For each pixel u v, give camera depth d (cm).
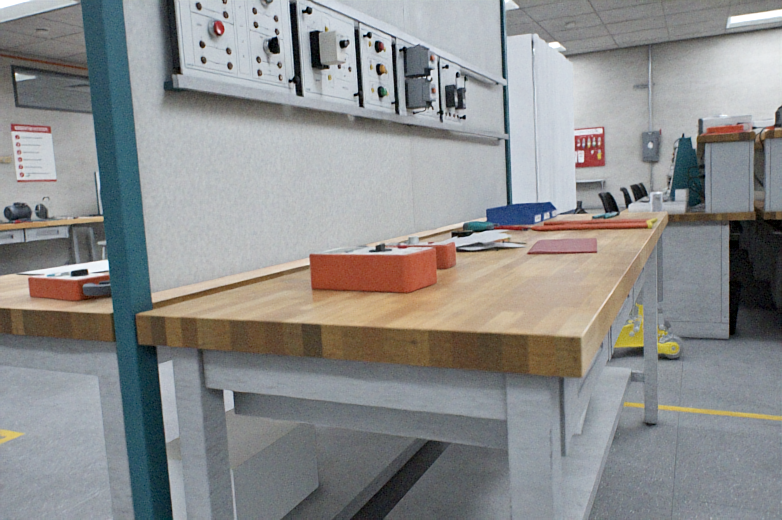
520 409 71.2
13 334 109.4
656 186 833.7
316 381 83.7
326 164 141.5
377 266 97.6
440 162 204.4
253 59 113.2
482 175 244.4
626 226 184.4
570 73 442.0
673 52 806.4
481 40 243.8
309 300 94.1
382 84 159.7
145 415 93.1
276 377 86.4
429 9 196.4
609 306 84.6
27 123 683.3
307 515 158.1
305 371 84.3
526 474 71.8
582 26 699.8
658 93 819.4
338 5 139.4
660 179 830.7
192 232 103.8
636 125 835.0
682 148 415.5
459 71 211.8
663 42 809.8
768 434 243.0
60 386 358.7
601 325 77.5
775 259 452.8
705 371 322.6
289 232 128.5
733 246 803.9
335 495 167.6
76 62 737.6
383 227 167.1
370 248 107.6
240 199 114.8
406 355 73.1
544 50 369.2
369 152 160.1
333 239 144.1
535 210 232.8
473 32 235.1
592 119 857.3
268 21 117.3
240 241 114.7
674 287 387.9
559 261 122.0
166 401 322.0
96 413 309.6
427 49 171.2
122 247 90.2
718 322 379.9
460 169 221.7
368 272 98.5
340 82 140.9
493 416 73.7
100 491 226.0
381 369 79.3
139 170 94.0
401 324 74.4
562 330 67.3
